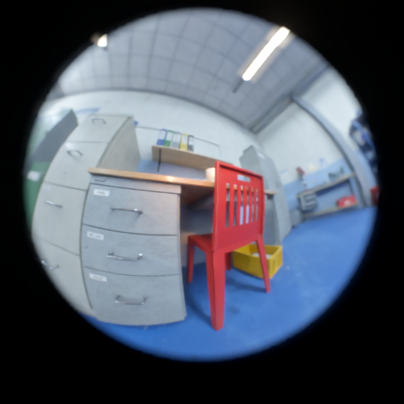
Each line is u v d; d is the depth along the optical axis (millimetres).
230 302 253
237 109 2362
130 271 175
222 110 2457
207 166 1256
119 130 408
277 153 2531
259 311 140
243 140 2444
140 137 1091
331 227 491
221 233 339
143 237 248
